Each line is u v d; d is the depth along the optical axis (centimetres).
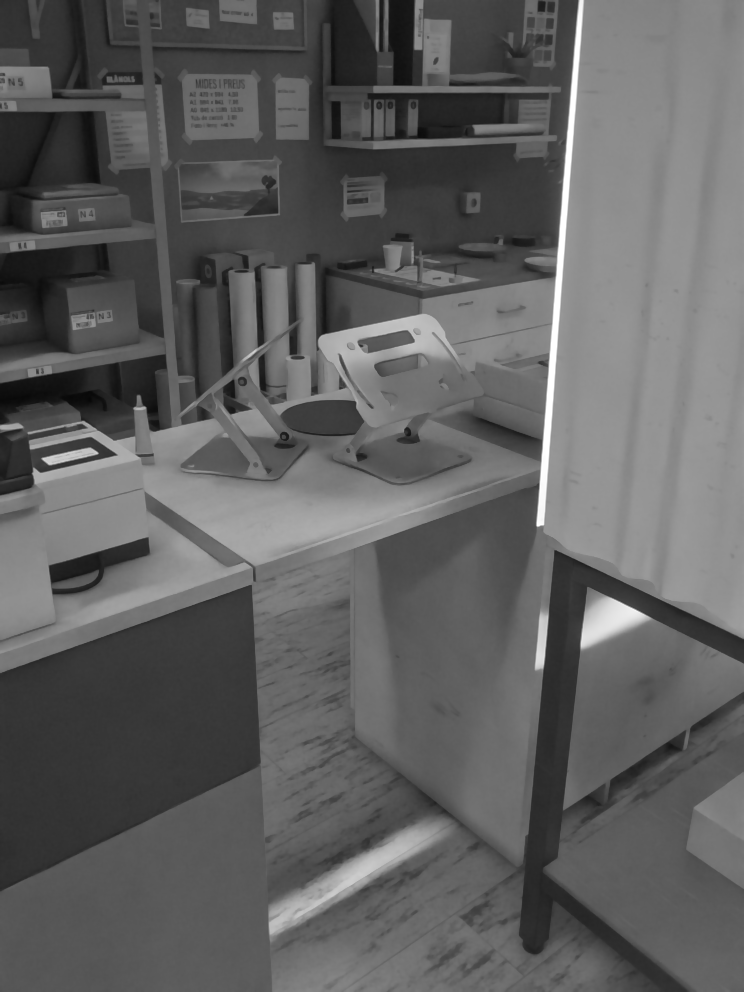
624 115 121.2
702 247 116.4
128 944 141.4
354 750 243.7
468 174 413.6
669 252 120.3
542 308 381.2
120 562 134.1
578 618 157.1
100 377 335.3
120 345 295.0
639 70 118.3
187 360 330.8
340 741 247.0
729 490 122.1
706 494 125.3
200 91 325.2
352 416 192.6
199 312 315.7
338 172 371.0
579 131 126.9
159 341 300.8
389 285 351.2
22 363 276.5
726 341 117.3
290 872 205.8
